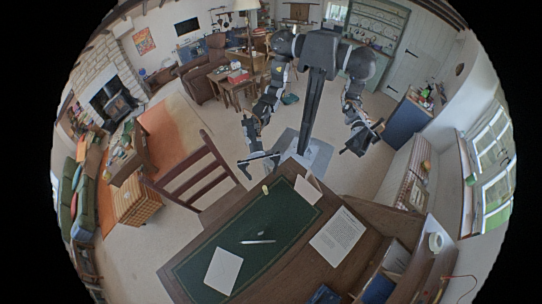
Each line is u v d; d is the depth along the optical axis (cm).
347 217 50.2
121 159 90.7
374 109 210.9
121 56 110.3
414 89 126.1
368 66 32.1
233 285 37.0
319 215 50.9
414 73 169.3
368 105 215.6
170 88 255.0
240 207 52.0
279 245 45.2
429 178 92.3
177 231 108.7
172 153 154.5
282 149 101.9
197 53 297.5
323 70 43.3
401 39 142.8
